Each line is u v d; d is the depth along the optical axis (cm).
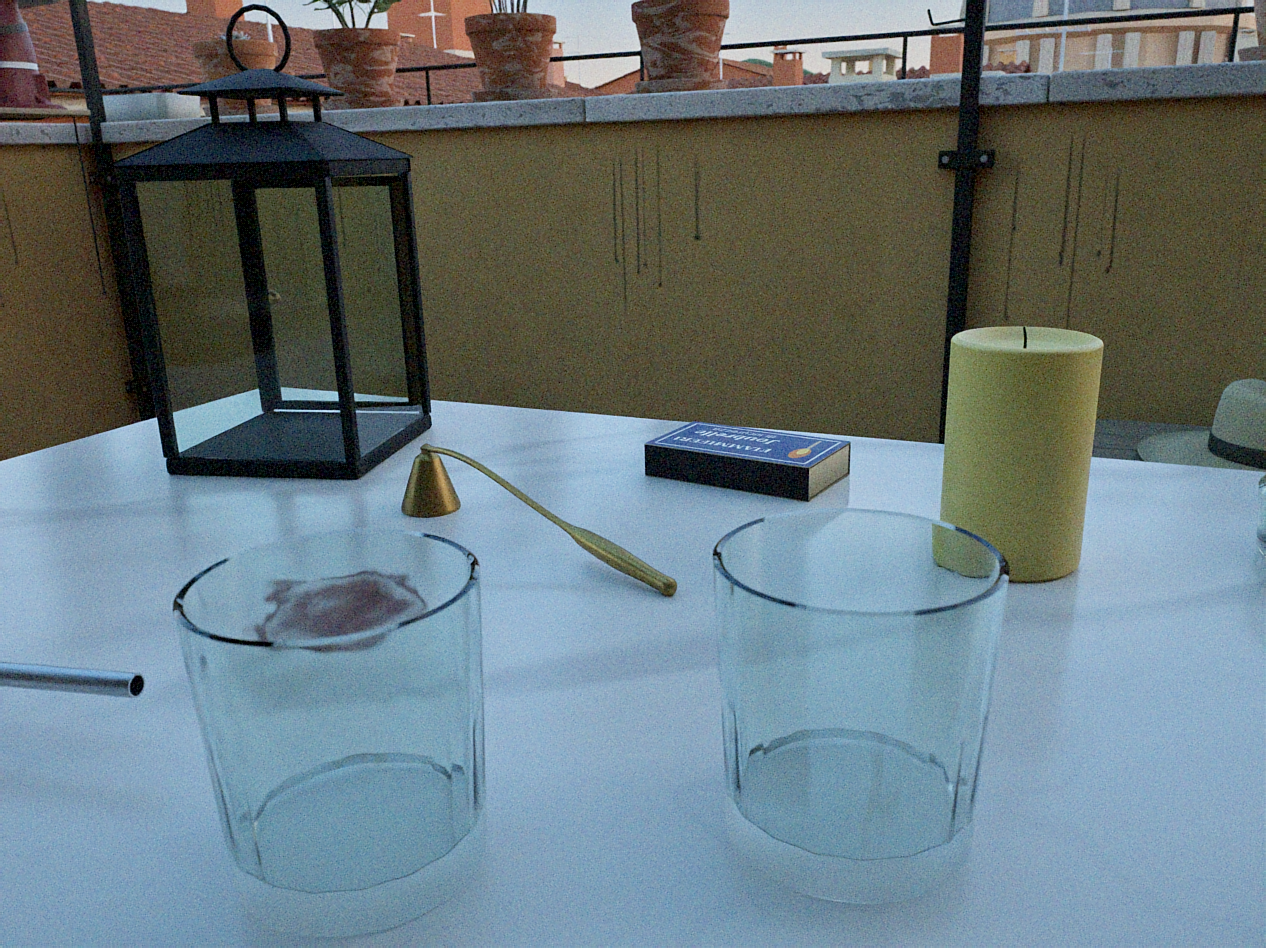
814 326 204.6
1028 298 186.6
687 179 207.1
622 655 44.0
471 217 230.4
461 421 83.8
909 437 202.8
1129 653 43.0
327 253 64.7
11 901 30.3
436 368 245.9
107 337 282.8
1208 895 29.1
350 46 238.0
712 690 41.0
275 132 66.0
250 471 70.2
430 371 246.9
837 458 65.4
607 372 226.9
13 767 37.0
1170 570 51.1
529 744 37.6
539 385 235.2
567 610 48.5
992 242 186.5
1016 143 180.4
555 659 43.8
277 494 66.7
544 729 38.5
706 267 210.6
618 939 28.1
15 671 38.0
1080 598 48.2
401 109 227.3
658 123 206.4
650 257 215.1
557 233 222.6
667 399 222.6
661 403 223.5
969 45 176.4
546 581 51.9
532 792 34.7
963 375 49.3
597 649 44.6
